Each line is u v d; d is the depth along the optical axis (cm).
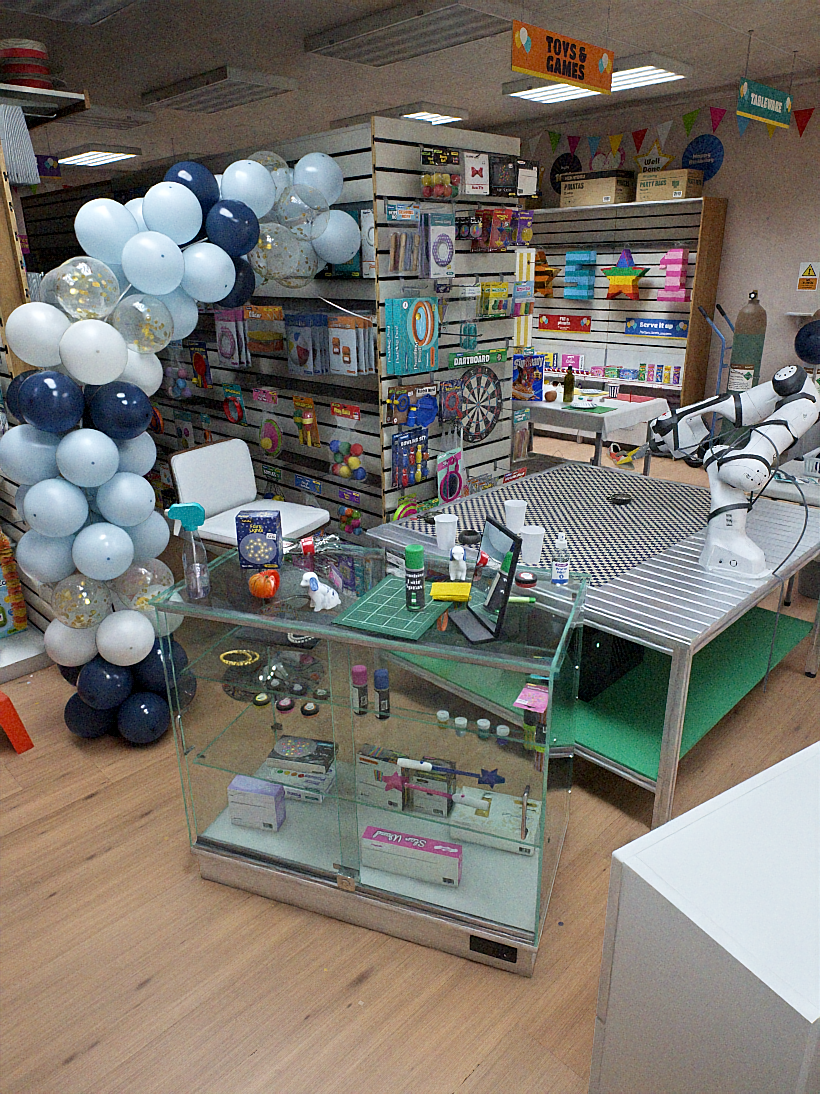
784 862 120.4
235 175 268.8
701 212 584.1
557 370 729.6
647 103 633.0
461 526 287.8
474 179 306.2
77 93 294.8
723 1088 111.4
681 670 205.1
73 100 293.0
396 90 587.5
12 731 272.9
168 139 796.2
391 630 168.2
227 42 452.5
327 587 178.9
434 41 431.4
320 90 582.8
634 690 266.2
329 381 364.5
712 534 242.6
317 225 300.5
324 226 298.7
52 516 240.9
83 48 459.5
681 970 114.4
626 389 713.2
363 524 374.6
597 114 663.7
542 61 355.6
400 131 290.1
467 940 189.2
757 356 585.9
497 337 360.5
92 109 617.3
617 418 480.6
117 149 832.8
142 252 240.4
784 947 105.7
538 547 249.2
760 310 575.7
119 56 478.4
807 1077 106.1
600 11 408.0
